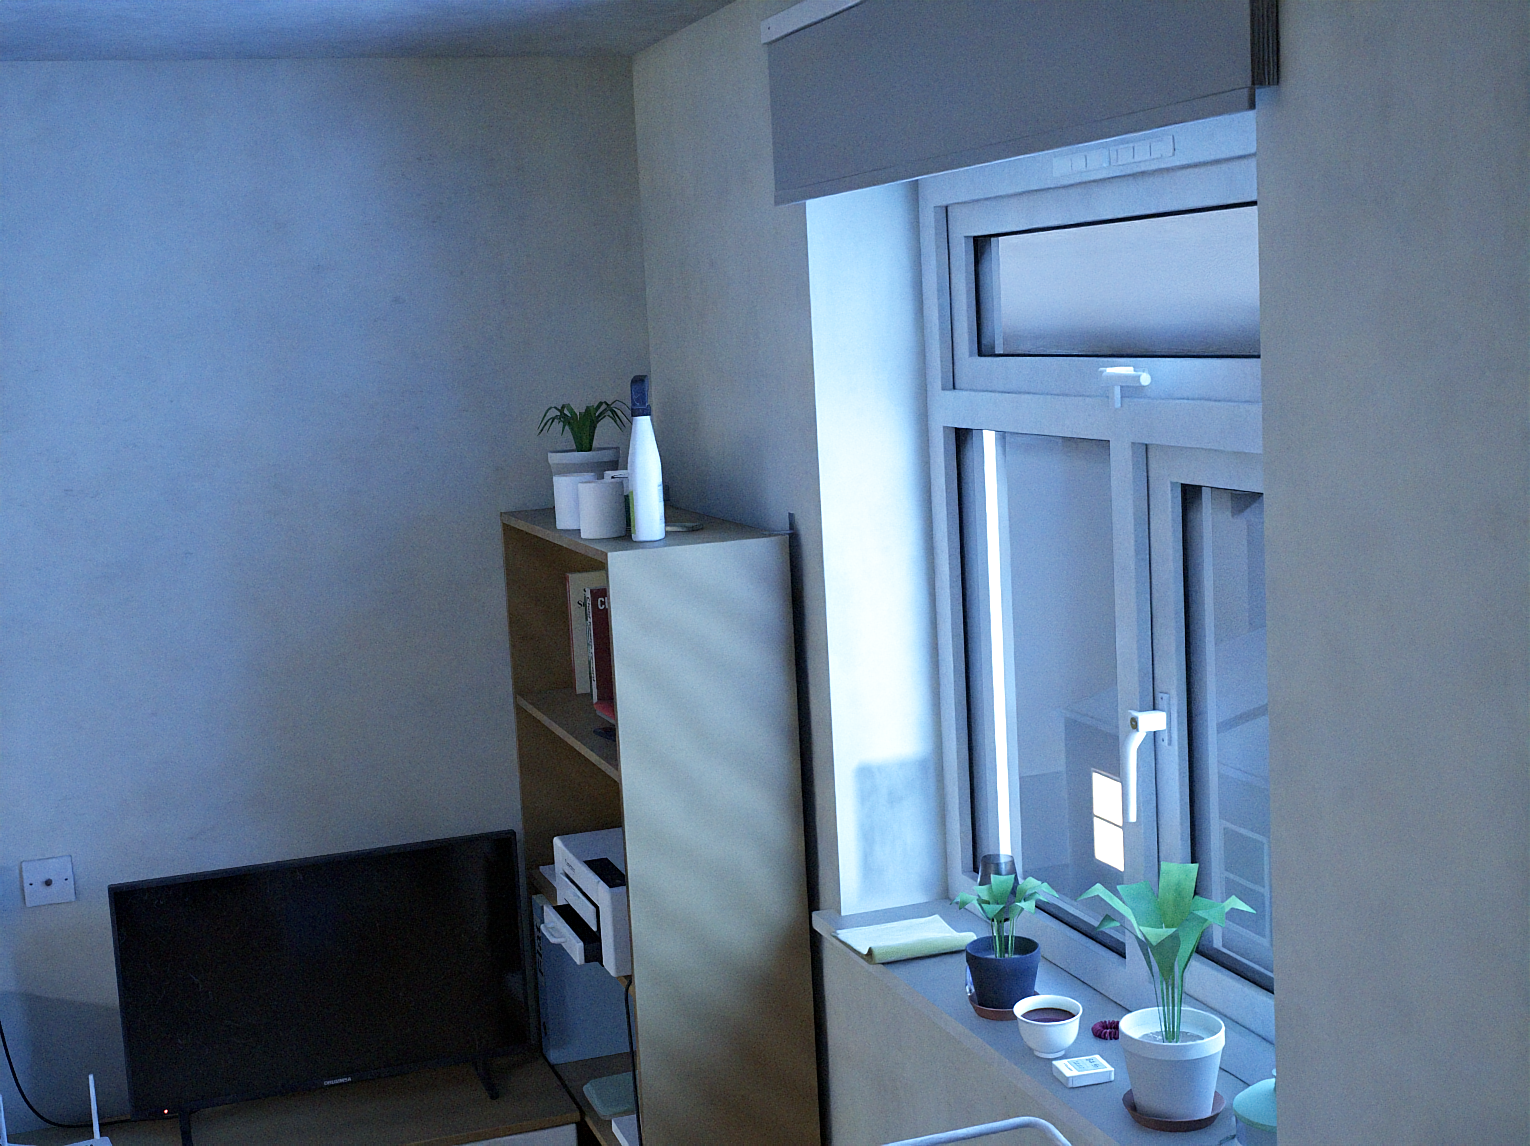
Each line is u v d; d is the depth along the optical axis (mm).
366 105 3618
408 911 3594
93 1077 3638
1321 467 1801
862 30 2625
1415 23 1621
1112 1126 2272
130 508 3555
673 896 3105
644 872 3085
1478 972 1658
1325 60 1739
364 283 3651
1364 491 1744
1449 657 1655
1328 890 1853
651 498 3115
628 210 3802
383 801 3764
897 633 3099
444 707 3785
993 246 2970
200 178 3535
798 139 2887
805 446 3072
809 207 2976
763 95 3102
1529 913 1591
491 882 3641
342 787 3735
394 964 3596
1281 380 1848
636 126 3785
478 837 3625
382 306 3666
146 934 3443
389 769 3762
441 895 3612
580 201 3769
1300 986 1913
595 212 3781
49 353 3482
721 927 3138
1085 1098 2355
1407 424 1679
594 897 3232
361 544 3699
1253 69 1797
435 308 3699
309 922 3536
